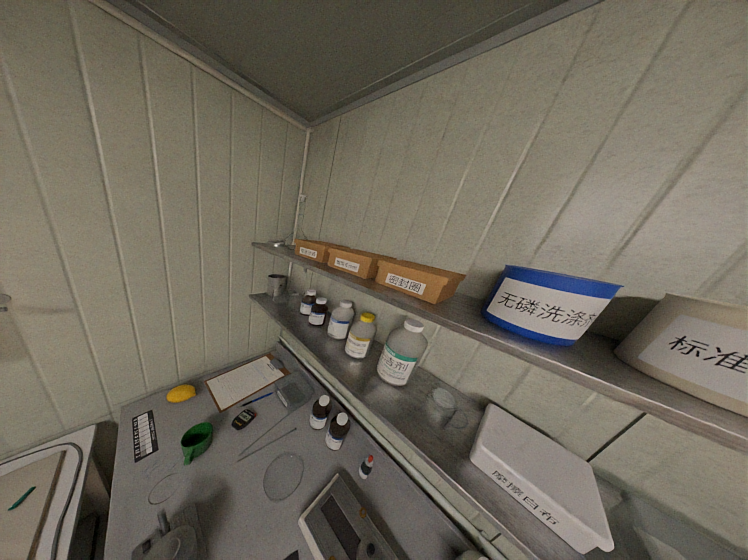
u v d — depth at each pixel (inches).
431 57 16.91
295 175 32.73
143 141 20.02
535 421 15.10
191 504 19.48
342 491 21.33
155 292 25.86
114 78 17.43
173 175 22.56
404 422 14.57
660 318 8.27
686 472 10.79
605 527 9.04
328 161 28.72
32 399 21.96
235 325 36.40
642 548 9.81
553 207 13.33
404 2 13.42
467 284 17.47
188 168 23.21
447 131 17.40
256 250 33.30
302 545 18.32
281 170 30.81
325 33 16.42
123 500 19.30
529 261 14.47
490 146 15.38
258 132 26.63
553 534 9.80
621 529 10.41
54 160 17.02
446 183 17.87
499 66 14.55
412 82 18.97
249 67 21.51
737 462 9.77
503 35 14.12
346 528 18.79
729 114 9.11
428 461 12.38
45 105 15.78
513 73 14.06
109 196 19.94
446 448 13.16
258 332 40.95
